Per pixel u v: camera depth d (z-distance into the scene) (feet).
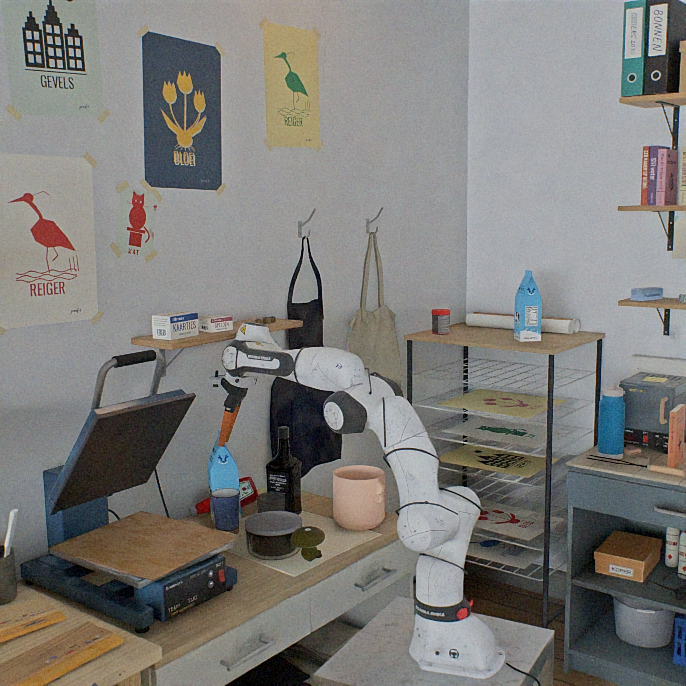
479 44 12.142
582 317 11.750
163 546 6.810
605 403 10.067
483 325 12.106
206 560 6.736
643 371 11.206
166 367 8.299
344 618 9.174
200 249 8.598
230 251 8.925
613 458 10.113
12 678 5.086
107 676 5.260
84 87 7.395
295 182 9.619
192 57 8.301
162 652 6.032
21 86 6.939
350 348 10.541
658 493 9.451
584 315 11.729
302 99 9.585
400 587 8.661
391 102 10.907
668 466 9.701
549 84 11.602
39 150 7.117
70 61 7.272
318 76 9.763
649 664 10.064
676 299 10.809
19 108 6.942
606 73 11.123
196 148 8.439
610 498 9.794
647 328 11.234
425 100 11.503
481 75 12.186
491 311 12.579
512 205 12.159
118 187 7.757
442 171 11.985
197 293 8.618
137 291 8.031
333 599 7.487
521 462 11.615
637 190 11.079
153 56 7.938
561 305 11.911
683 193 10.054
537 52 11.645
